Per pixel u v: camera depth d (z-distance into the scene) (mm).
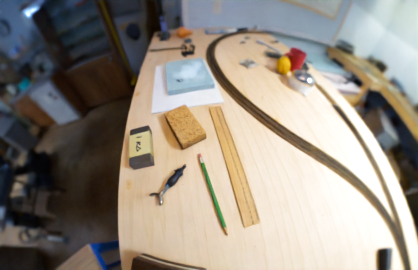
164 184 267
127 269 177
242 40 709
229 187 265
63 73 1225
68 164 1374
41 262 672
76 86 1465
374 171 265
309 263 176
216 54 572
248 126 344
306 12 759
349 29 812
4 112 1260
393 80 820
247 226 223
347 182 257
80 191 1207
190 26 862
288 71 471
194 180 272
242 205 243
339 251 176
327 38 966
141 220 228
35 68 1127
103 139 1580
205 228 225
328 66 943
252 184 267
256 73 486
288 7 742
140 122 352
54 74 1114
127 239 207
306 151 301
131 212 235
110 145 1532
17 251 476
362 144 313
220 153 304
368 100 1340
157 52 605
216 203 242
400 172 744
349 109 411
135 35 1382
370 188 240
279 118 362
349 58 894
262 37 786
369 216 201
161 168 285
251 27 919
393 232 155
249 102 382
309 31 924
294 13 784
